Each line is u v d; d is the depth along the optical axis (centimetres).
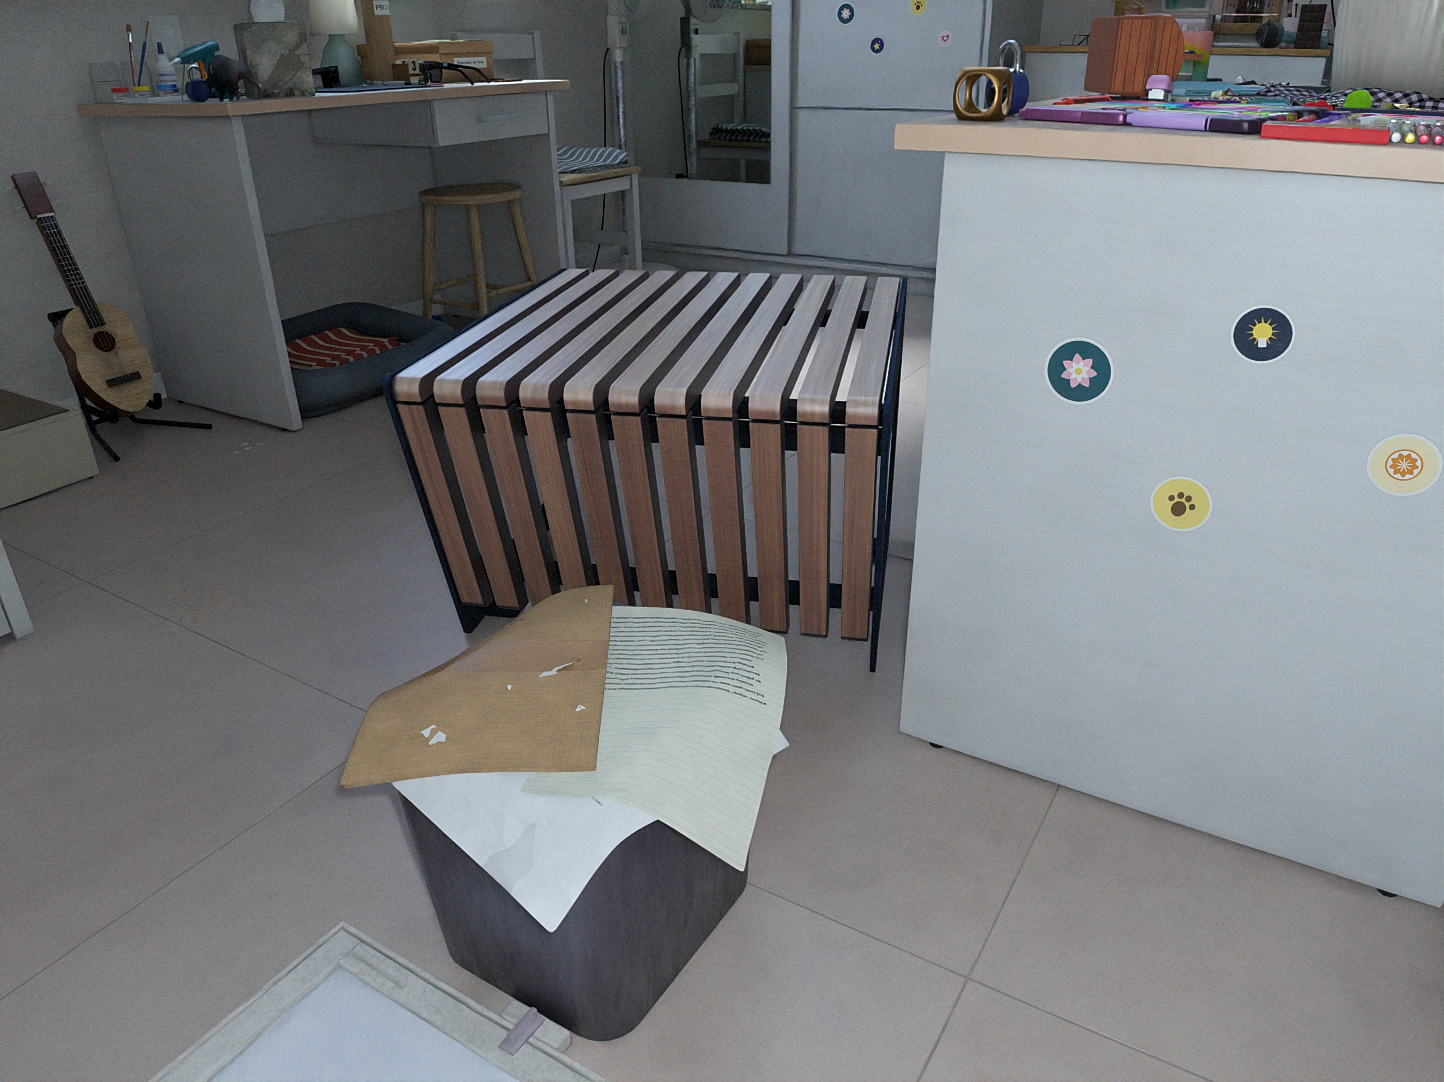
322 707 138.4
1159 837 113.7
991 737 123.5
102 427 244.3
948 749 128.8
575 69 370.5
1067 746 118.3
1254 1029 90.8
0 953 99.8
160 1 239.4
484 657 94.7
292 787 123.3
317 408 247.3
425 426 128.0
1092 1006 93.7
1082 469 104.2
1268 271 87.9
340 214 290.9
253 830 116.4
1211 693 106.2
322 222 286.3
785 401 120.6
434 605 163.6
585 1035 90.6
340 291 305.3
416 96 239.7
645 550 135.6
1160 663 108.0
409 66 263.2
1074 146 89.5
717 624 101.0
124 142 228.7
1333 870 106.5
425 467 132.7
